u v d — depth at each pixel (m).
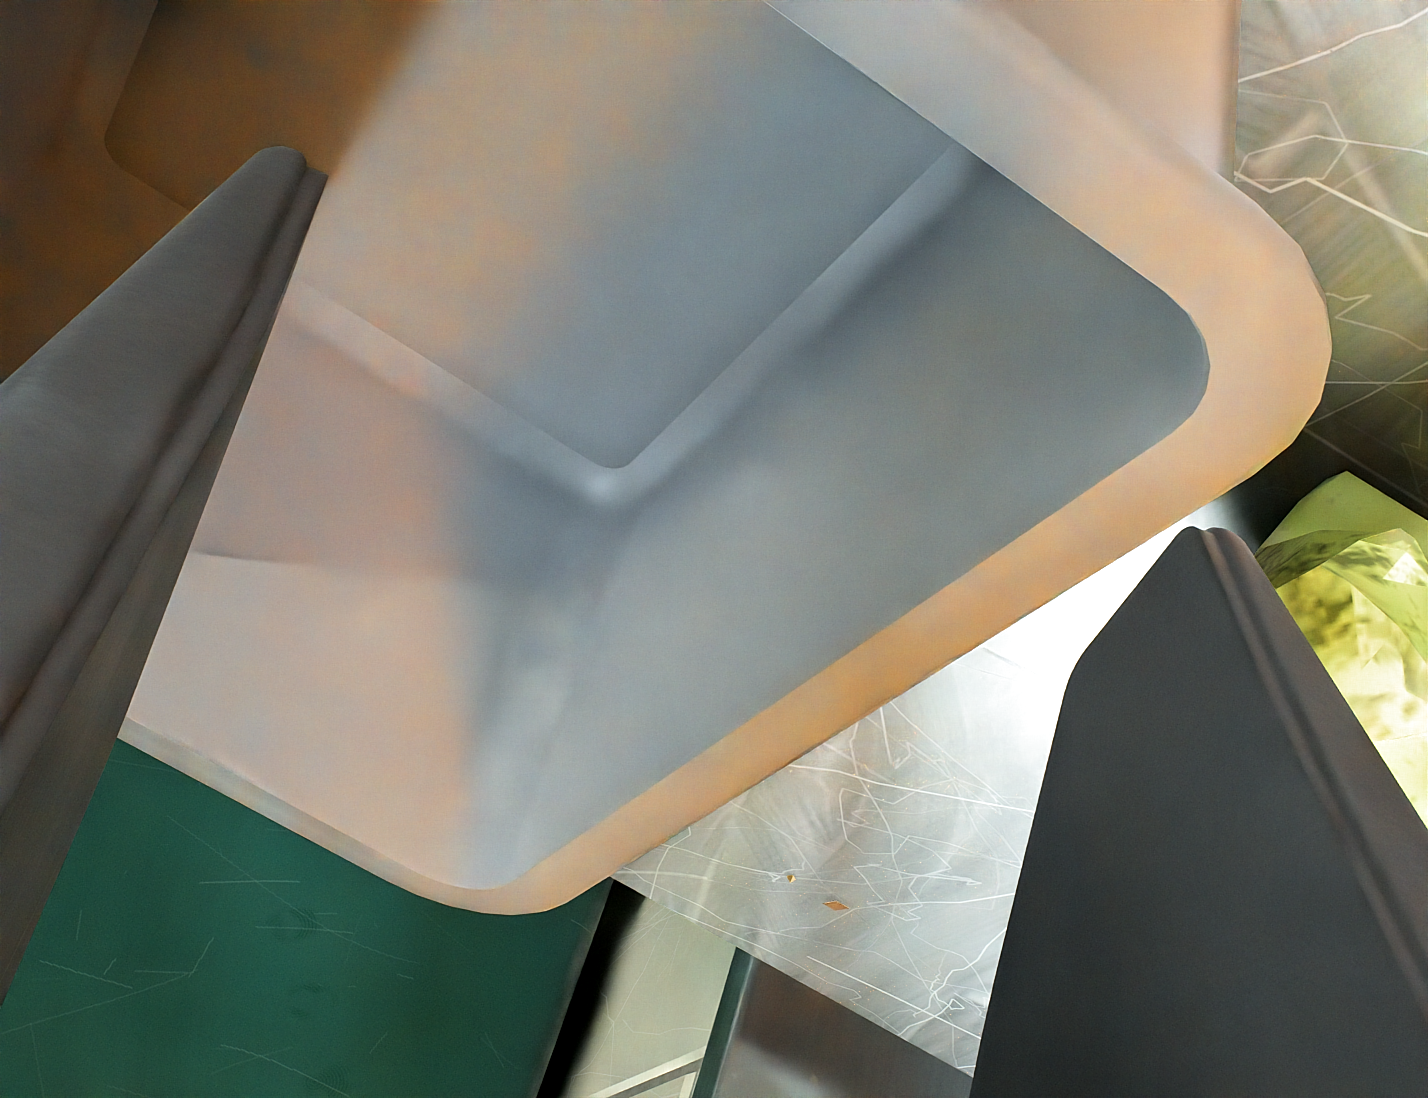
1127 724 0.084
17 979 0.344
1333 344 0.174
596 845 0.172
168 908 0.366
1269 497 0.193
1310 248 0.166
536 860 0.178
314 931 0.380
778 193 0.178
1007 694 0.233
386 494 0.206
